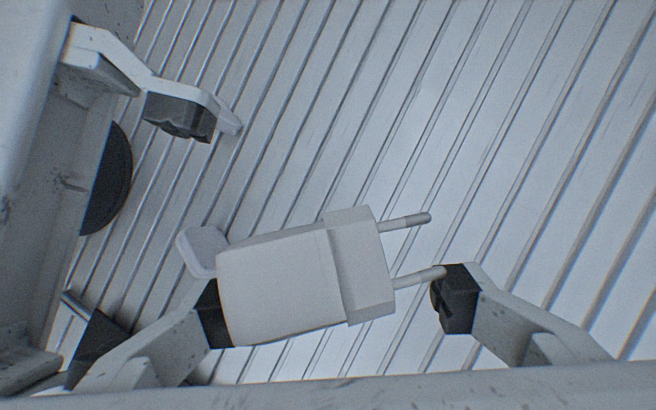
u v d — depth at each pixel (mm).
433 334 389
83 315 525
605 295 346
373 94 437
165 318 84
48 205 108
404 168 416
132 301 524
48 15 88
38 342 109
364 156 433
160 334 78
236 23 512
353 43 452
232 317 75
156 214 525
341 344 420
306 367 431
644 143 345
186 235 414
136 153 549
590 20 370
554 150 369
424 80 419
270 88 484
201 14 534
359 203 442
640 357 331
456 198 395
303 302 75
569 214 360
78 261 573
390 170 421
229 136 498
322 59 463
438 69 415
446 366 382
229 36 514
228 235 483
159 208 525
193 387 56
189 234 420
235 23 513
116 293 535
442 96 422
